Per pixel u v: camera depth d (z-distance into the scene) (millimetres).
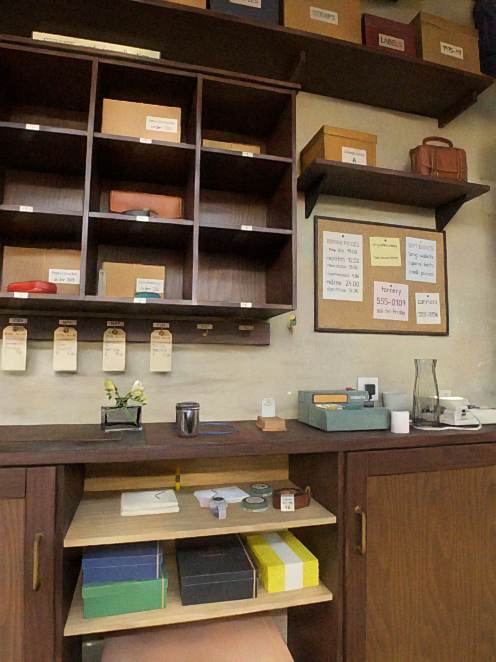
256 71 1434
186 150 1148
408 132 1655
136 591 974
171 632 1176
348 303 1514
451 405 1296
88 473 1252
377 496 1072
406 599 1073
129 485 1280
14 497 851
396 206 1613
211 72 1159
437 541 1109
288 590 1083
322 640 1110
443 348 1621
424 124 1679
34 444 937
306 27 1308
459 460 1136
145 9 1167
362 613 1030
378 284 1550
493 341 1688
